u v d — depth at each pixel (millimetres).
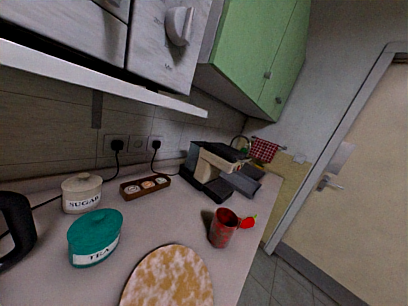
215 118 982
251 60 450
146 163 646
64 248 283
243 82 468
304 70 1139
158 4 154
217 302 275
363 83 935
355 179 1031
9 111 304
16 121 317
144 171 657
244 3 318
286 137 1243
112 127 480
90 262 262
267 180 1069
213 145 580
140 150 601
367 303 1018
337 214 1103
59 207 363
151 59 171
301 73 1152
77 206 352
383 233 955
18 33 121
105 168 512
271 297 1026
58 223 325
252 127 1439
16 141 329
